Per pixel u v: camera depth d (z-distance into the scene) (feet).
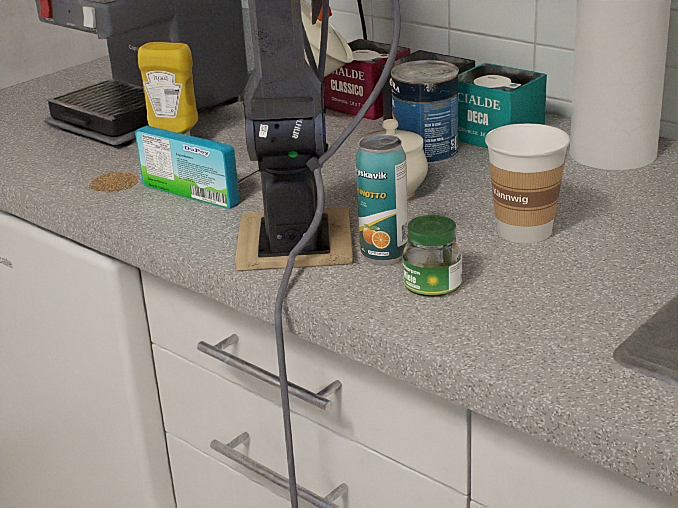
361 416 3.771
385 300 3.546
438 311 3.464
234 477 4.506
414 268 3.507
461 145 4.736
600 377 3.084
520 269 3.687
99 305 4.444
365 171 3.599
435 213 4.125
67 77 5.946
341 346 3.486
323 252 3.786
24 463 5.612
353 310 3.498
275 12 3.440
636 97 4.261
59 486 5.424
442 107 4.463
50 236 4.547
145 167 4.458
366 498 3.938
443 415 3.481
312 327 3.549
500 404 3.101
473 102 4.640
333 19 5.760
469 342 3.288
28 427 5.401
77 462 5.172
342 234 3.919
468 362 3.189
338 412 3.851
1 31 6.535
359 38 5.688
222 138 4.971
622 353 3.165
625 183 4.281
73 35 6.936
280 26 3.468
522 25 4.985
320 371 3.830
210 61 5.175
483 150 4.671
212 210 4.259
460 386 3.184
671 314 3.352
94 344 4.603
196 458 4.658
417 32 5.413
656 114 4.353
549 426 3.005
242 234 3.963
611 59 4.201
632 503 3.084
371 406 3.712
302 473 4.155
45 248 4.566
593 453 2.934
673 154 4.519
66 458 5.239
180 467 4.784
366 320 3.437
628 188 4.236
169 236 4.067
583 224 3.972
